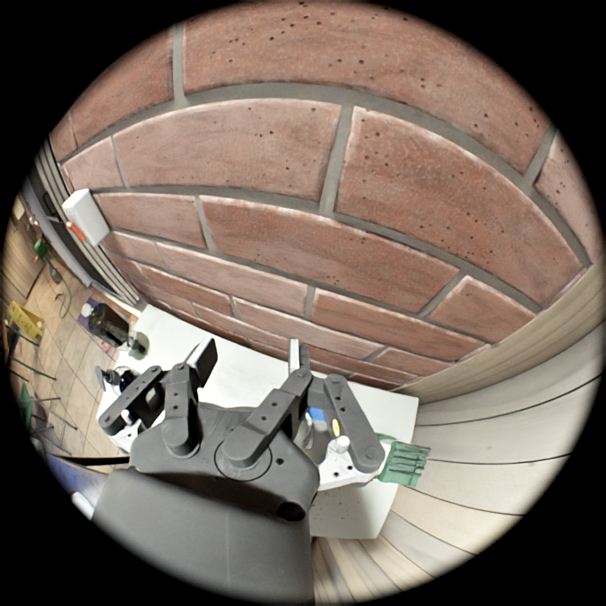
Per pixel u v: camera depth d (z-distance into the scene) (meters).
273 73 0.063
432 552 0.120
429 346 0.243
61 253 0.920
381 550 0.242
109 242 0.291
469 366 0.254
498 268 0.115
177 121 0.093
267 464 0.060
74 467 0.159
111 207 0.196
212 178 0.137
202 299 0.347
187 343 0.442
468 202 0.091
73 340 1.068
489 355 0.212
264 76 0.065
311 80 0.065
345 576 0.216
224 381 0.409
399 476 0.220
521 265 0.100
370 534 0.231
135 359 0.398
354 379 0.471
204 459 0.057
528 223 0.074
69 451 0.522
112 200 0.182
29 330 0.745
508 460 0.149
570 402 0.077
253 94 0.078
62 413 0.685
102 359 1.071
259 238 0.181
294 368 0.119
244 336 0.452
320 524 0.253
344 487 0.306
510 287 0.124
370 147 0.091
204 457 0.058
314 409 0.394
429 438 0.422
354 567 0.240
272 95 0.077
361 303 0.217
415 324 0.214
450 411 0.396
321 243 0.166
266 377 0.424
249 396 0.399
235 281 0.258
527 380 0.197
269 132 0.098
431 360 0.279
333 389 0.100
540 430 0.117
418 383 0.375
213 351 0.148
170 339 0.441
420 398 0.479
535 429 0.129
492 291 0.136
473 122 0.052
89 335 1.138
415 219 0.118
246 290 0.269
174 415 0.069
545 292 0.100
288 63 0.056
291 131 0.096
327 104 0.077
